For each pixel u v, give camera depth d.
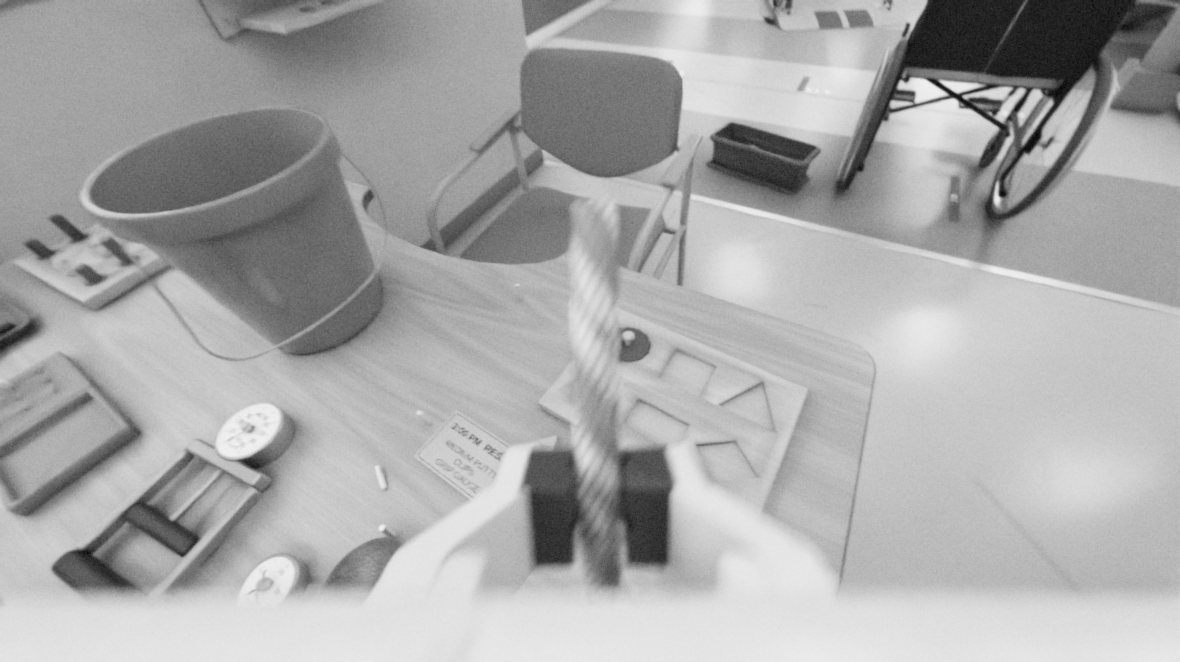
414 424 0.571
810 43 3.482
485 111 1.975
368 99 1.476
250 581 0.439
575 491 0.097
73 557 0.461
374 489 0.516
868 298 1.659
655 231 1.280
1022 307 1.579
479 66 1.854
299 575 0.441
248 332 0.704
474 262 0.779
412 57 1.566
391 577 0.060
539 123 1.336
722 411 0.537
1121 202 1.923
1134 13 3.055
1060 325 1.516
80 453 0.567
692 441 0.514
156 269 0.818
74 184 0.962
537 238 1.305
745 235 1.955
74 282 0.780
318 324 0.603
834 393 0.557
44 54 0.872
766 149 2.279
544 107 1.304
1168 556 1.052
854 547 1.109
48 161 0.921
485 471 0.520
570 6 4.152
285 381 0.632
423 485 0.515
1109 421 1.281
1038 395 1.349
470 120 1.914
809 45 3.454
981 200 2.004
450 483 0.513
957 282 1.681
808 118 2.646
